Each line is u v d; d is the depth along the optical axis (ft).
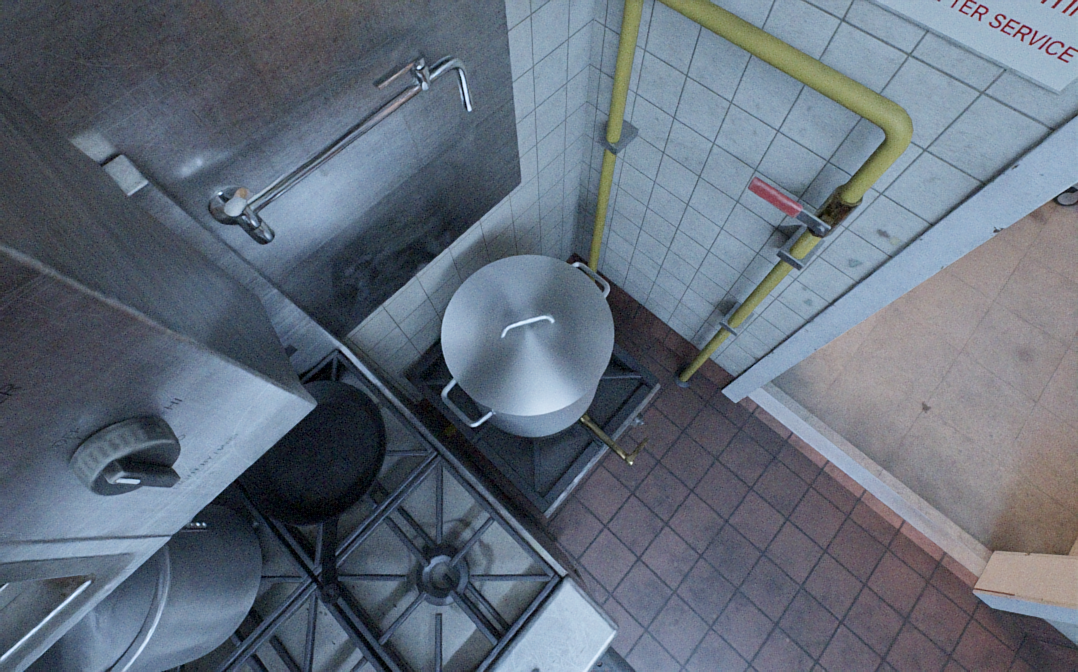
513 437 4.535
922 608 5.191
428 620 2.794
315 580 2.779
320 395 3.051
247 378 1.087
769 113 2.941
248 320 1.622
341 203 2.720
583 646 2.584
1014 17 1.889
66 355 0.740
